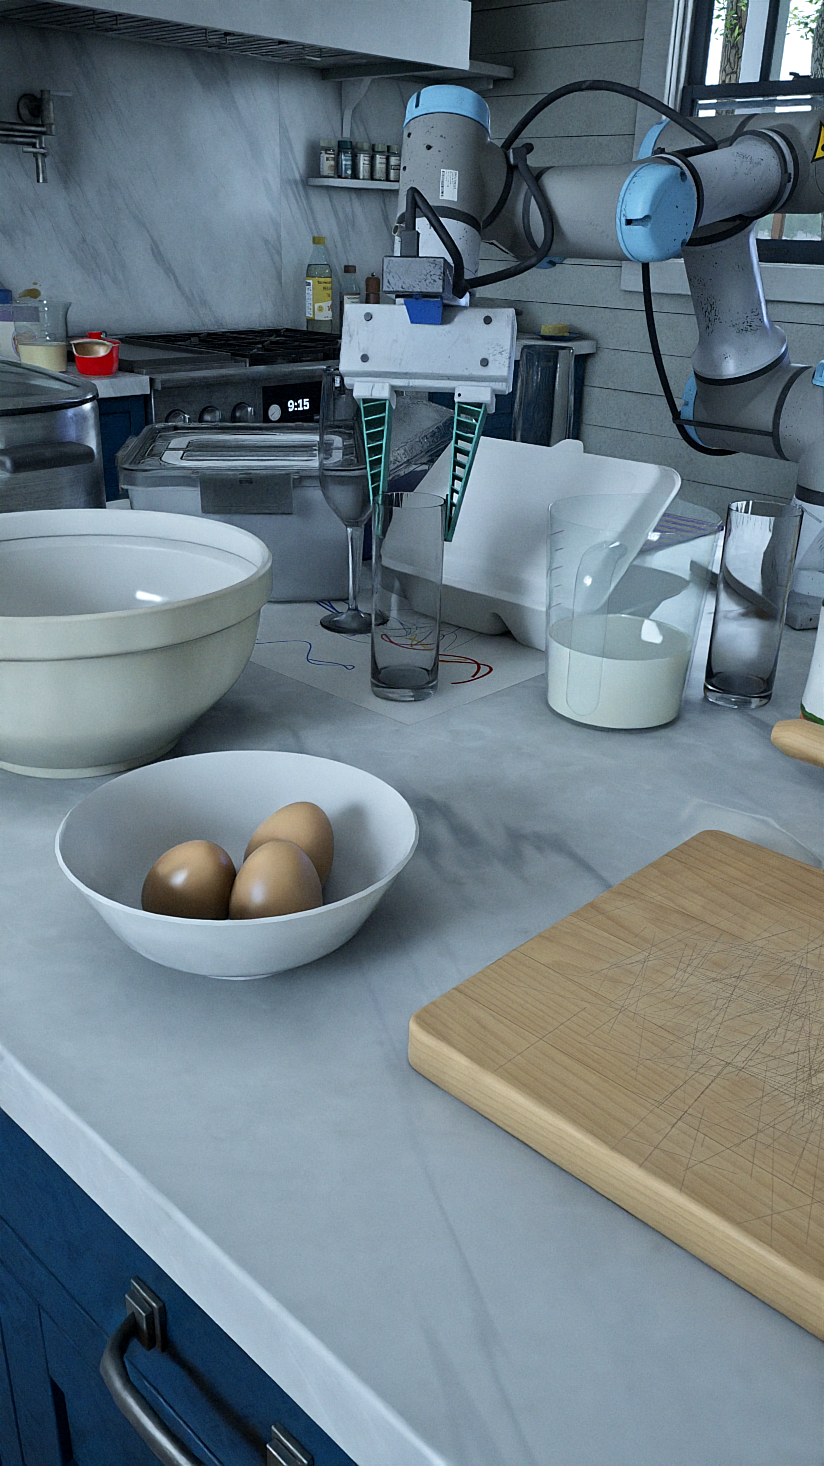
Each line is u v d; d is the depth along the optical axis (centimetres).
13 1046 48.9
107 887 55.2
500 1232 40.6
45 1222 59.8
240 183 328.7
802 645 99.6
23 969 53.9
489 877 62.7
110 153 298.3
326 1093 46.8
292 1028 50.5
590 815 69.6
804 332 322.2
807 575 108.4
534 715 83.7
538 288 378.7
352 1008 51.9
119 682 64.9
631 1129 42.3
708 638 100.6
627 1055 46.1
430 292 75.4
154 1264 51.2
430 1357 36.0
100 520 84.5
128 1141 44.1
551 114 357.7
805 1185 40.1
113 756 70.8
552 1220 41.1
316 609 105.0
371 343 83.2
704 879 58.8
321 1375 36.5
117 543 84.7
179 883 52.4
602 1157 41.5
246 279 340.0
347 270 354.0
